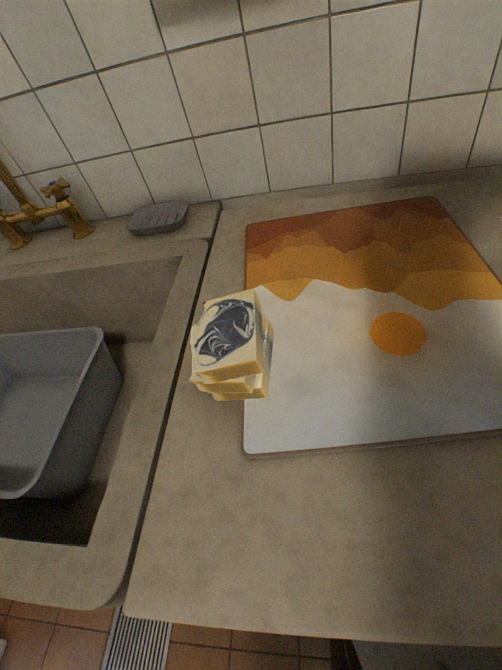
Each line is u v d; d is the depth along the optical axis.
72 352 0.656
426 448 0.278
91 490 0.538
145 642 0.877
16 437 0.633
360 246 0.472
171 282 0.602
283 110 0.524
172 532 0.271
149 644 0.871
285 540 0.253
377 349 0.351
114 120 0.547
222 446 0.315
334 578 0.230
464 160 0.564
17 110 0.537
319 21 0.431
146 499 0.301
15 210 0.697
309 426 0.308
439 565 0.223
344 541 0.245
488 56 0.446
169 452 0.321
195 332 0.323
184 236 0.590
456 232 0.455
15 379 0.735
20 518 0.525
